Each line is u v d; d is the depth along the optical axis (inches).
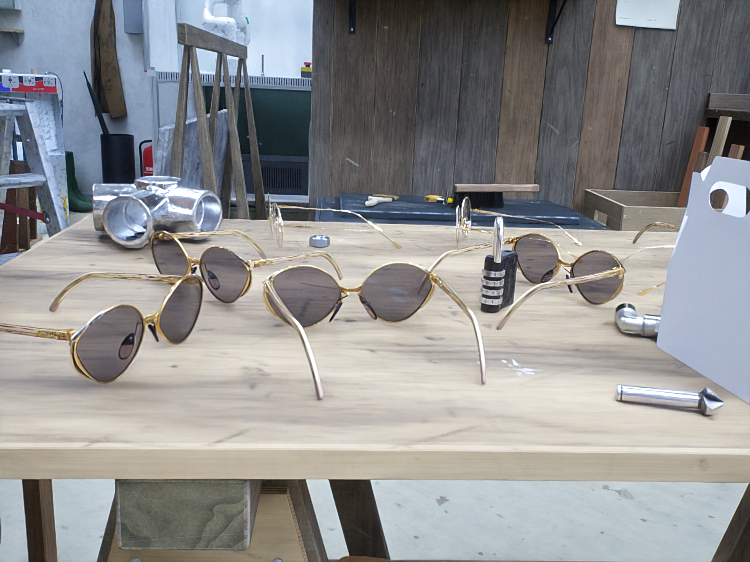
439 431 15.78
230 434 15.25
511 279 24.82
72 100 184.73
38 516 39.76
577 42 96.35
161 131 72.64
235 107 118.67
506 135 98.99
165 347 19.90
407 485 65.13
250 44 178.19
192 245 31.78
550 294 26.68
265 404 16.71
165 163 73.93
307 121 190.79
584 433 16.00
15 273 26.32
